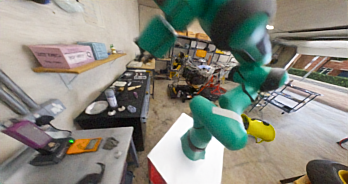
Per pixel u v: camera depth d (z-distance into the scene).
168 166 0.394
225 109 0.304
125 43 1.468
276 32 2.723
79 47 0.432
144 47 0.236
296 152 1.241
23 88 0.315
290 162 1.100
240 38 0.133
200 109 0.328
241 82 0.386
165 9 0.157
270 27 2.328
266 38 0.156
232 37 0.134
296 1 1.261
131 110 0.611
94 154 0.365
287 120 1.953
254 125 1.245
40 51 0.324
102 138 0.415
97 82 0.768
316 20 1.641
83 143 0.378
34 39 0.341
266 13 0.107
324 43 2.446
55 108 0.400
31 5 0.326
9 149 0.283
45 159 0.293
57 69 0.364
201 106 0.331
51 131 0.394
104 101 0.647
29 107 0.333
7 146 0.279
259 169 0.992
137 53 2.541
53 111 0.391
